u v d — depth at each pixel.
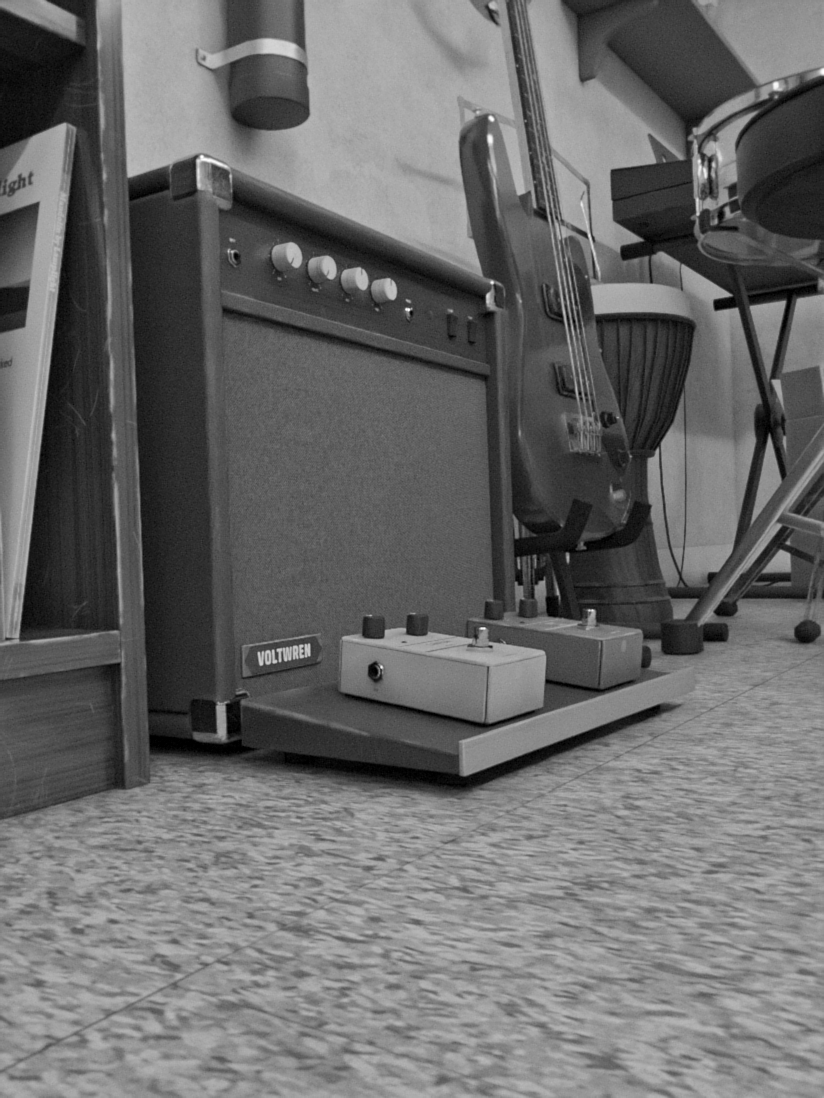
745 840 0.451
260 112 1.204
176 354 0.669
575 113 2.077
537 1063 0.267
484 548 1.008
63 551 0.618
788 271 2.356
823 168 0.932
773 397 2.278
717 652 1.152
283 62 1.173
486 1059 0.270
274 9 1.170
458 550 0.962
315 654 0.764
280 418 0.742
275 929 0.367
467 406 0.987
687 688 0.792
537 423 1.126
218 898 0.402
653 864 0.423
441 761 0.551
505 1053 0.272
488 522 1.017
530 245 1.191
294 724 0.617
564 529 1.128
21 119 0.632
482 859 0.438
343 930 0.364
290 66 1.178
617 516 1.287
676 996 0.302
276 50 1.168
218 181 0.665
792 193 0.994
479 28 1.750
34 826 0.519
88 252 0.599
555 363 1.188
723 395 2.867
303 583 0.759
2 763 0.535
